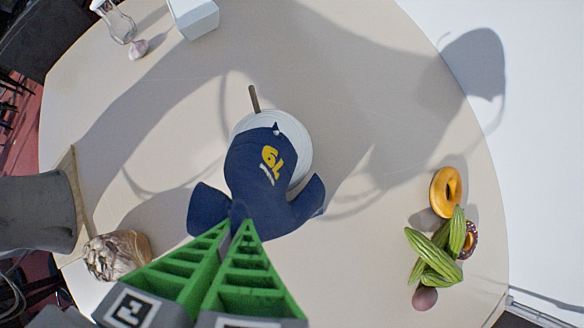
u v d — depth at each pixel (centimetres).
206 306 5.1
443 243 30.5
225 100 37.2
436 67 41.1
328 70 39.0
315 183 26.8
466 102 40.1
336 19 41.6
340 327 30.8
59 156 33.4
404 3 42.1
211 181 34.7
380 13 43.1
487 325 28.7
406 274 32.9
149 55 38.7
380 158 36.5
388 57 40.4
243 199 12.8
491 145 36.9
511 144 29.4
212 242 9.1
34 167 96.3
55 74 38.0
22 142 98.8
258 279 7.0
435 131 38.0
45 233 19.6
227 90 37.5
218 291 5.9
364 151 36.5
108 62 38.4
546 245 18.7
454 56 37.6
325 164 35.9
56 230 23.3
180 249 8.2
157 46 39.2
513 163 29.9
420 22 41.7
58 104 36.0
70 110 35.8
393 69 39.9
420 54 41.4
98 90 37.0
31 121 104.0
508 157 31.4
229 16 40.8
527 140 23.7
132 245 25.8
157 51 38.9
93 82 37.4
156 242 32.3
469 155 37.6
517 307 24.7
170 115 36.4
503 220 35.2
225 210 12.4
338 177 35.6
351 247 33.7
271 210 16.8
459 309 30.8
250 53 39.0
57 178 27.5
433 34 40.1
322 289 32.3
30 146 99.3
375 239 34.0
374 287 32.4
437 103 39.2
